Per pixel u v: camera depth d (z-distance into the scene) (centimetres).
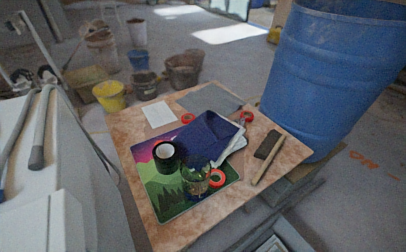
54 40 364.5
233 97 100.1
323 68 65.9
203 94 102.0
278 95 86.1
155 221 53.0
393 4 74.8
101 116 192.8
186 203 56.7
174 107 93.2
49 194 36.7
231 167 66.6
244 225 116.0
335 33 59.0
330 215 121.3
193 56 237.0
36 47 335.4
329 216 120.8
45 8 335.4
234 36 396.0
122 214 99.1
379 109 208.3
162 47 342.1
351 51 59.1
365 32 55.2
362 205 126.6
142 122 84.5
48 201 32.9
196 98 96.9
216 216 54.2
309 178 129.5
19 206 34.9
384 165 151.6
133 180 62.6
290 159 70.0
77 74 218.7
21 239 28.4
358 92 67.3
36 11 337.9
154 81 200.7
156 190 59.7
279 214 100.5
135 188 60.5
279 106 87.5
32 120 53.0
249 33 413.8
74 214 34.5
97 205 60.7
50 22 343.1
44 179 39.1
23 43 344.8
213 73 267.1
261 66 287.0
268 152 68.4
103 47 230.3
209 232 112.8
